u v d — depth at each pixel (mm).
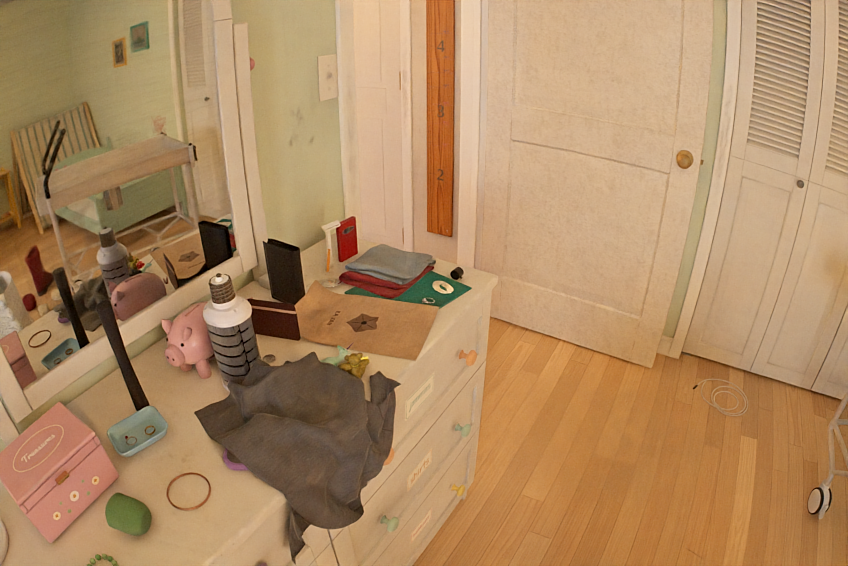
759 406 1750
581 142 1774
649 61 1482
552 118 1794
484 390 1955
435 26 1970
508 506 1469
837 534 1095
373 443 744
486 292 1058
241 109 879
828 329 1619
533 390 1946
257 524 567
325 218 1283
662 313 1878
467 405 1204
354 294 1023
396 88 2235
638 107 1587
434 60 2054
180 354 745
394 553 1065
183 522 541
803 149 1418
